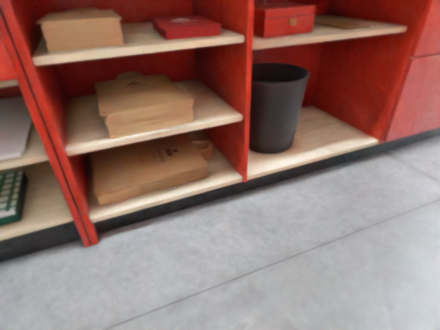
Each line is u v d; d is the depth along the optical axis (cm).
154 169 108.6
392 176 128.7
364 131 139.8
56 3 101.2
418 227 103.2
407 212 109.6
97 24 73.5
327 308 79.4
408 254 93.6
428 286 84.1
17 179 102.3
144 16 113.7
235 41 84.8
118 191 99.9
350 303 80.4
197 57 127.0
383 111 127.7
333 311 78.6
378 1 117.9
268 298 82.2
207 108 104.7
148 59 122.3
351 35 102.0
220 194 117.5
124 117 85.1
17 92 120.7
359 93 137.2
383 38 119.6
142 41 81.2
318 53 153.7
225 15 93.1
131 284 86.9
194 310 79.8
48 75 85.2
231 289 84.8
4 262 94.7
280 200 117.0
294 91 109.5
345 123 149.2
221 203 116.3
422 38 108.1
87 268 92.0
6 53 62.7
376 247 96.3
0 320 78.7
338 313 78.1
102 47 75.7
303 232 102.5
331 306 79.8
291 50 146.5
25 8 75.7
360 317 77.1
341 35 100.3
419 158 140.2
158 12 114.9
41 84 71.2
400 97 120.2
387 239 99.0
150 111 87.5
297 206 113.8
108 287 86.2
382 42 120.5
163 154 117.4
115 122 84.7
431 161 137.8
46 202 99.1
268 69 129.9
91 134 89.8
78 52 71.4
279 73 129.7
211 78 117.5
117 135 87.1
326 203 114.9
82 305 81.7
